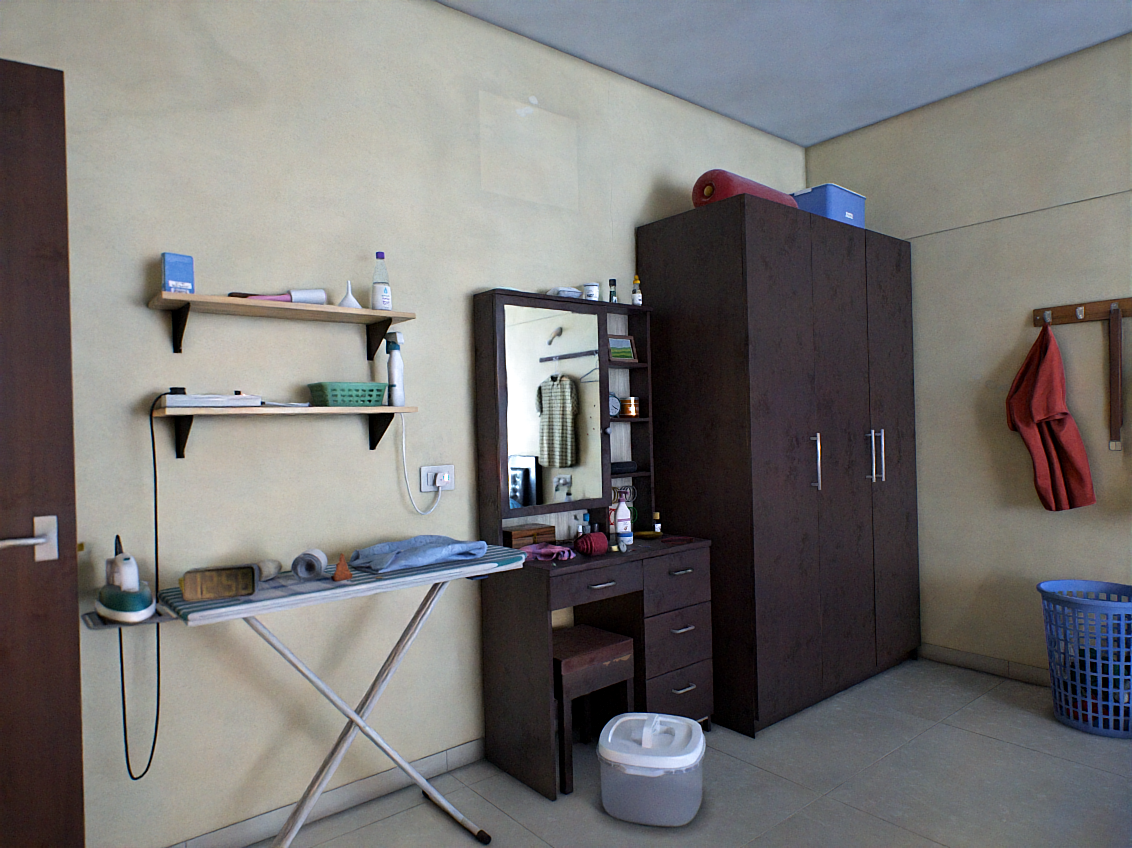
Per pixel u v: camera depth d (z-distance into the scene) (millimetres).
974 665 3440
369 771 2384
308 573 1955
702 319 2915
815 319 3038
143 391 1988
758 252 2792
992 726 2815
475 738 2645
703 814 2240
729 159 3646
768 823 2180
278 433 2216
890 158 3702
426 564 2122
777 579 2837
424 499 2529
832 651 3081
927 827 2136
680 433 3020
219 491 2107
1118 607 2651
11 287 1616
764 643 2776
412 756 2484
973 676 3357
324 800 2281
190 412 1881
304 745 2251
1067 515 3138
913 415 3584
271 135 2217
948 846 2040
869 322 3320
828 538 3075
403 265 2492
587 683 2445
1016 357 3279
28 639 1624
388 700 2431
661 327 3091
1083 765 2485
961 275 3454
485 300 2583
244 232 2162
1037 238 3204
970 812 2211
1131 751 2578
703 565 2803
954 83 3335
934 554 3581
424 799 2375
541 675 2370
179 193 2053
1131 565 2966
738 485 2794
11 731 1606
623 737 2305
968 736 2733
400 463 2473
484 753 2660
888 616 3389
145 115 2002
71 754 1664
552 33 2818
